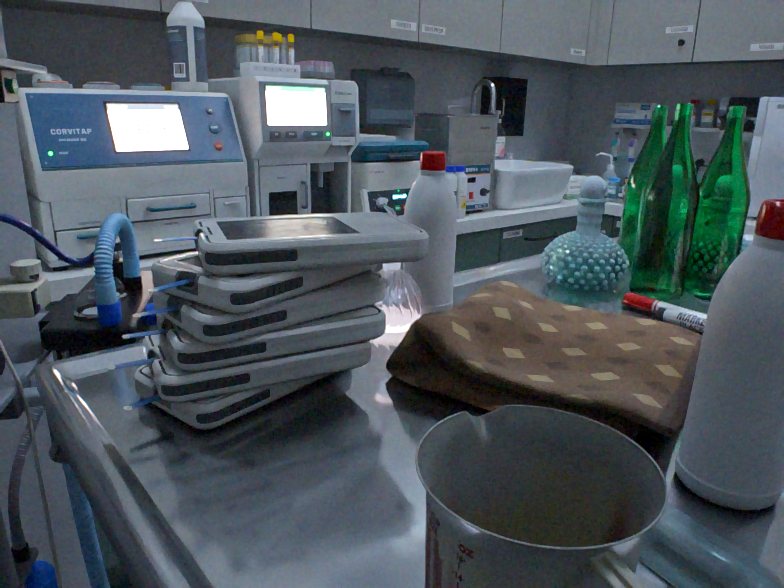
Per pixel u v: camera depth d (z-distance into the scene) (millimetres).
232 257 433
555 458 280
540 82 2913
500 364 545
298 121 1441
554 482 283
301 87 1429
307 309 487
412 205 720
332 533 361
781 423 362
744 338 356
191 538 353
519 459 286
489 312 629
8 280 693
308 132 1461
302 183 1529
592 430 268
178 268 462
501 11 2121
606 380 522
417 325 544
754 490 377
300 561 337
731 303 363
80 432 447
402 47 2298
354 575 328
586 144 3066
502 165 2460
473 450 280
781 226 345
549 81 2957
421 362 563
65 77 1593
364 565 335
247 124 1429
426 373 552
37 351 702
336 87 1493
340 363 517
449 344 527
